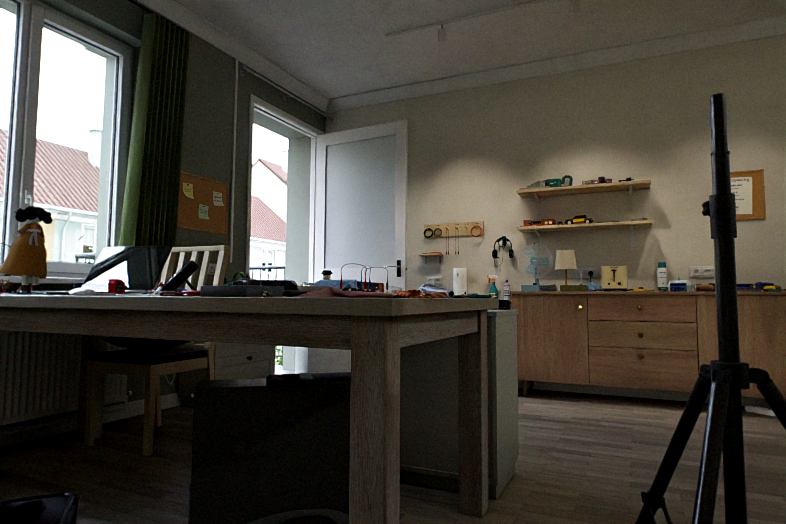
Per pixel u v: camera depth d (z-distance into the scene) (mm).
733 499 899
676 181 3958
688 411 1003
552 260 4037
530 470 2269
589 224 3967
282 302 1212
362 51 4247
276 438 1612
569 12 3362
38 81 2880
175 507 1849
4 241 2749
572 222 4143
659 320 3549
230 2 3548
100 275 2329
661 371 3522
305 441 1632
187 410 3408
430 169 4835
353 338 1164
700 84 3936
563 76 4377
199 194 3778
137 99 3231
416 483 2073
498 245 4509
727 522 906
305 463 1627
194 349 2824
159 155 3324
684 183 3934
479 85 4676
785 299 3259
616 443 2699
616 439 2775
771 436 2854
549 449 2585
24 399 2548
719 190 943
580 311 3770
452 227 4684
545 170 4384
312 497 1624
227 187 4033
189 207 3689
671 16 3689
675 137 3982
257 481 1590
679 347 3487
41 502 1621
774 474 2236
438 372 2060
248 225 4240
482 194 4604
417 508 1854
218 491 1562
